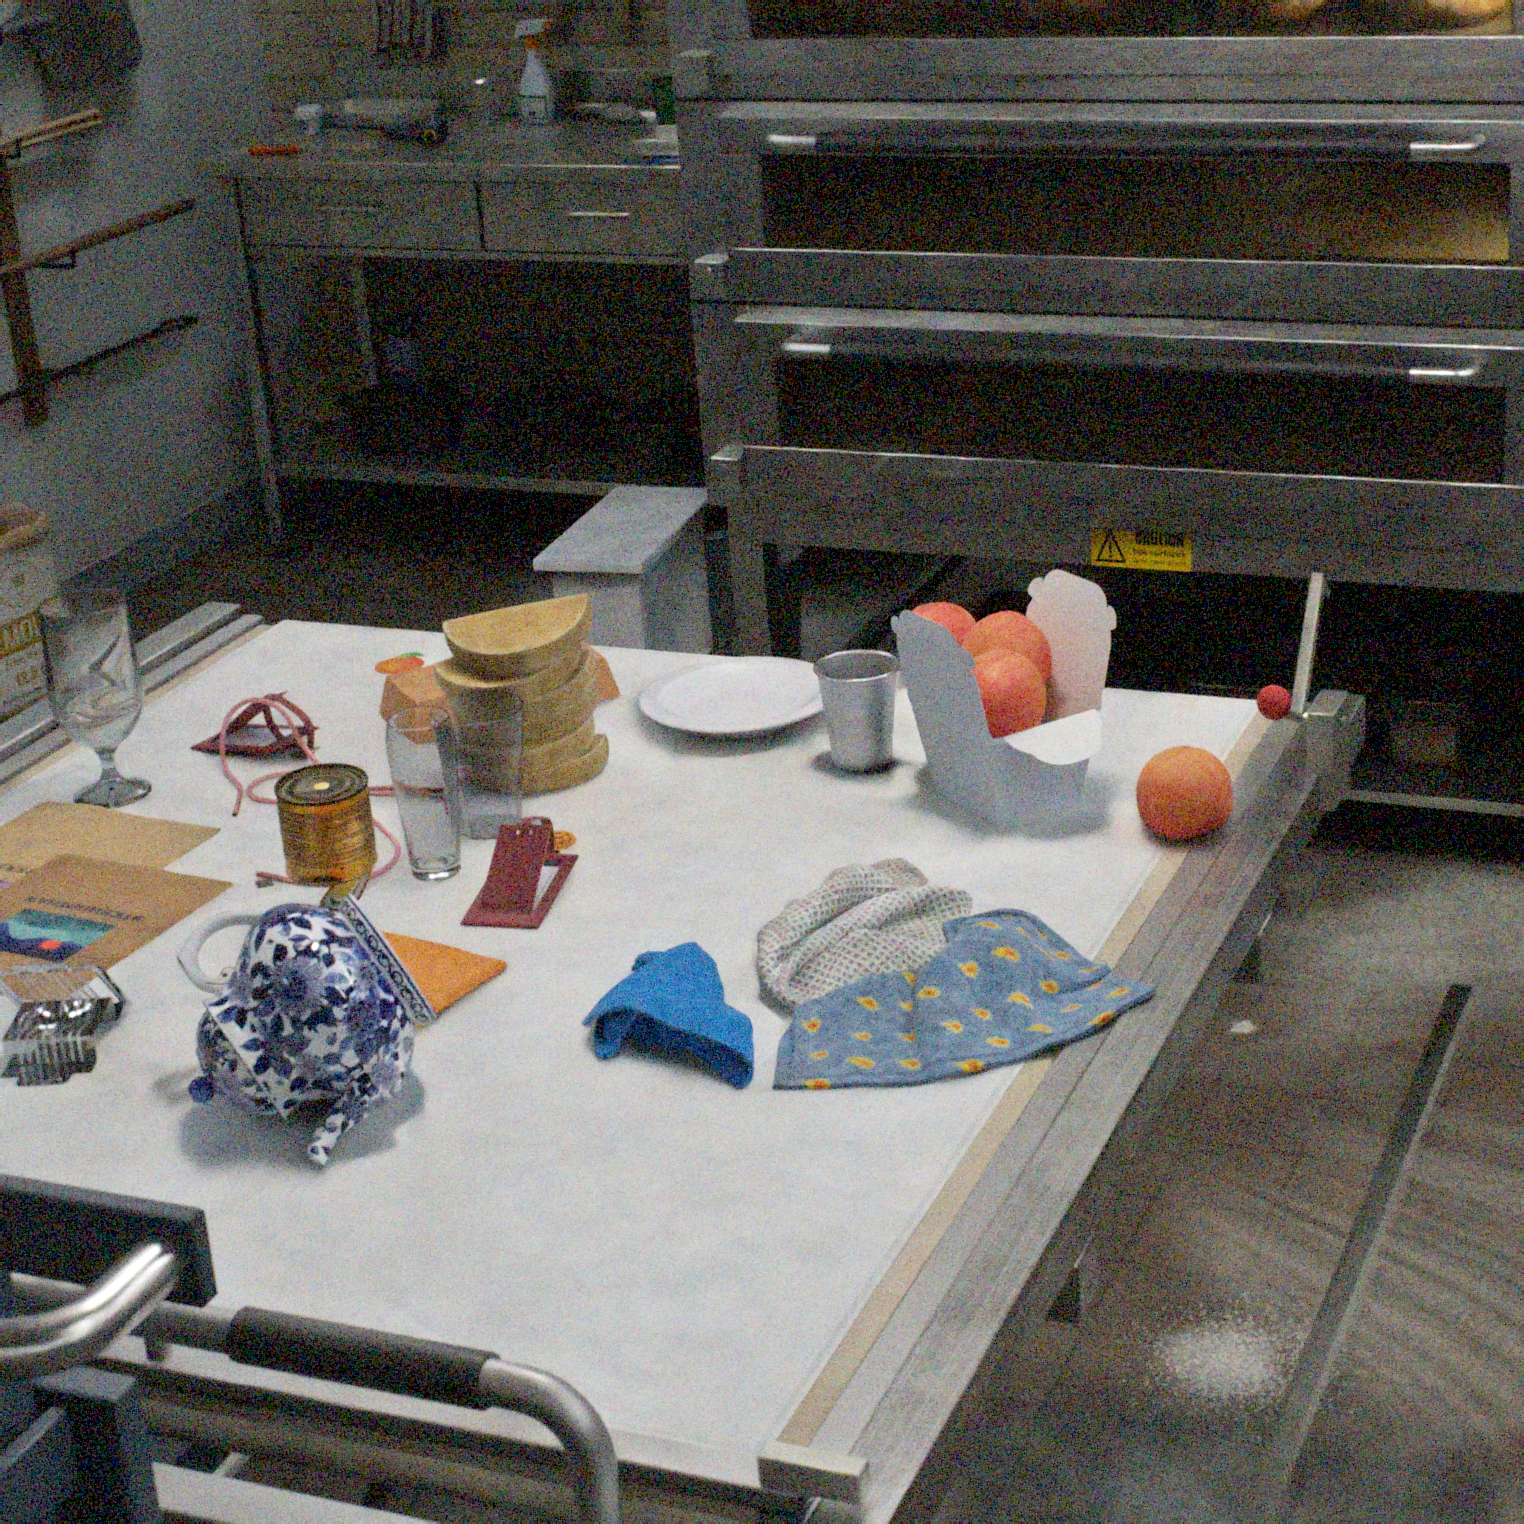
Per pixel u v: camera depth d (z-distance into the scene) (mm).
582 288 6401
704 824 2562
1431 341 4029
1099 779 2602
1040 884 2400
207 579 6188
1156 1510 3008
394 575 6133
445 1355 1558
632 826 2568
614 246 5725
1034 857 2452
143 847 2590
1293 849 2464
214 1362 1774
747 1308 1831
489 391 6586
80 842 2610
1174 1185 3613
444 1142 2055
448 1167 2021
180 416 6290
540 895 2420
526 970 2308
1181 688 4562
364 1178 2014
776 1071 2113
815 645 5559
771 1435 1702
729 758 2705
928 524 4494
